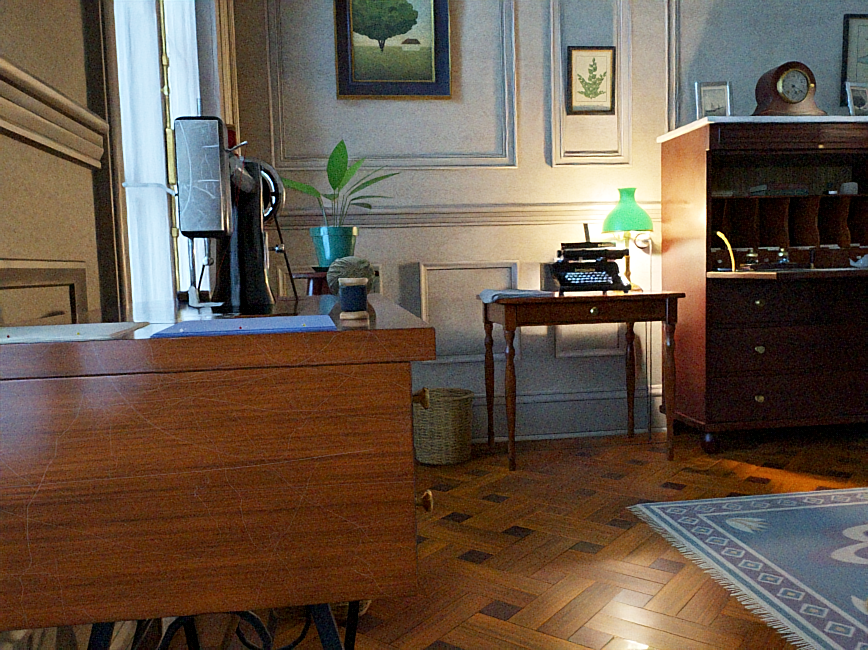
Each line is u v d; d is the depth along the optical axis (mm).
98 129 1198
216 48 2520
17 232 936
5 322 893
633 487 2616
